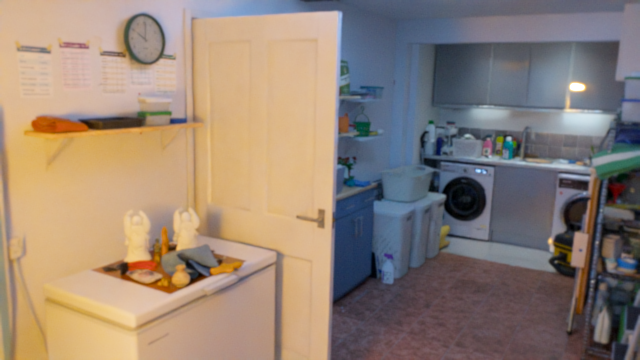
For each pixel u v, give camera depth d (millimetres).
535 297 4398
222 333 2415
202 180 3072
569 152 5985
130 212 2487
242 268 2486
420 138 6118
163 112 2627
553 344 3597
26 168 2232
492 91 5959
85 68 2414
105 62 2501
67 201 2415
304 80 2607
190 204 3083
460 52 6073
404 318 3933
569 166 5522
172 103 2896
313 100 2604
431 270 4972
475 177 5906
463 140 6002
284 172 2753
